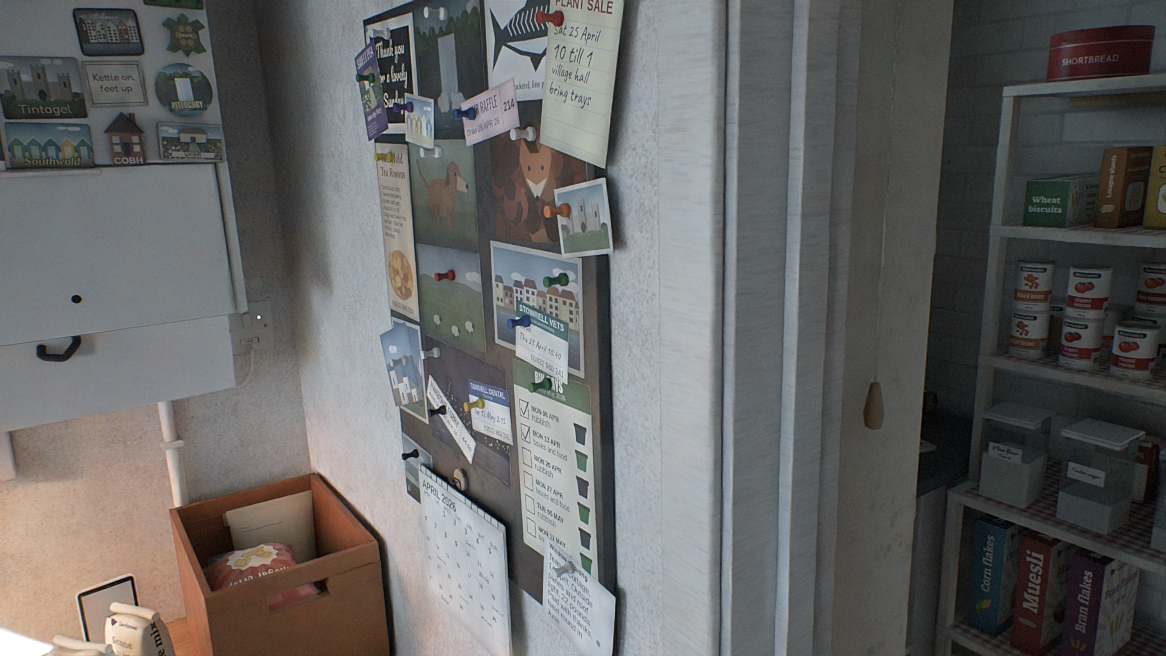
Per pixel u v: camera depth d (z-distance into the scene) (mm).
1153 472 1768
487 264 755
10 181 913
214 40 1273
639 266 589
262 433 1428
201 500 1387
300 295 1356
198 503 1329
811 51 497
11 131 903
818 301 546
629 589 672
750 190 505
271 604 1131
